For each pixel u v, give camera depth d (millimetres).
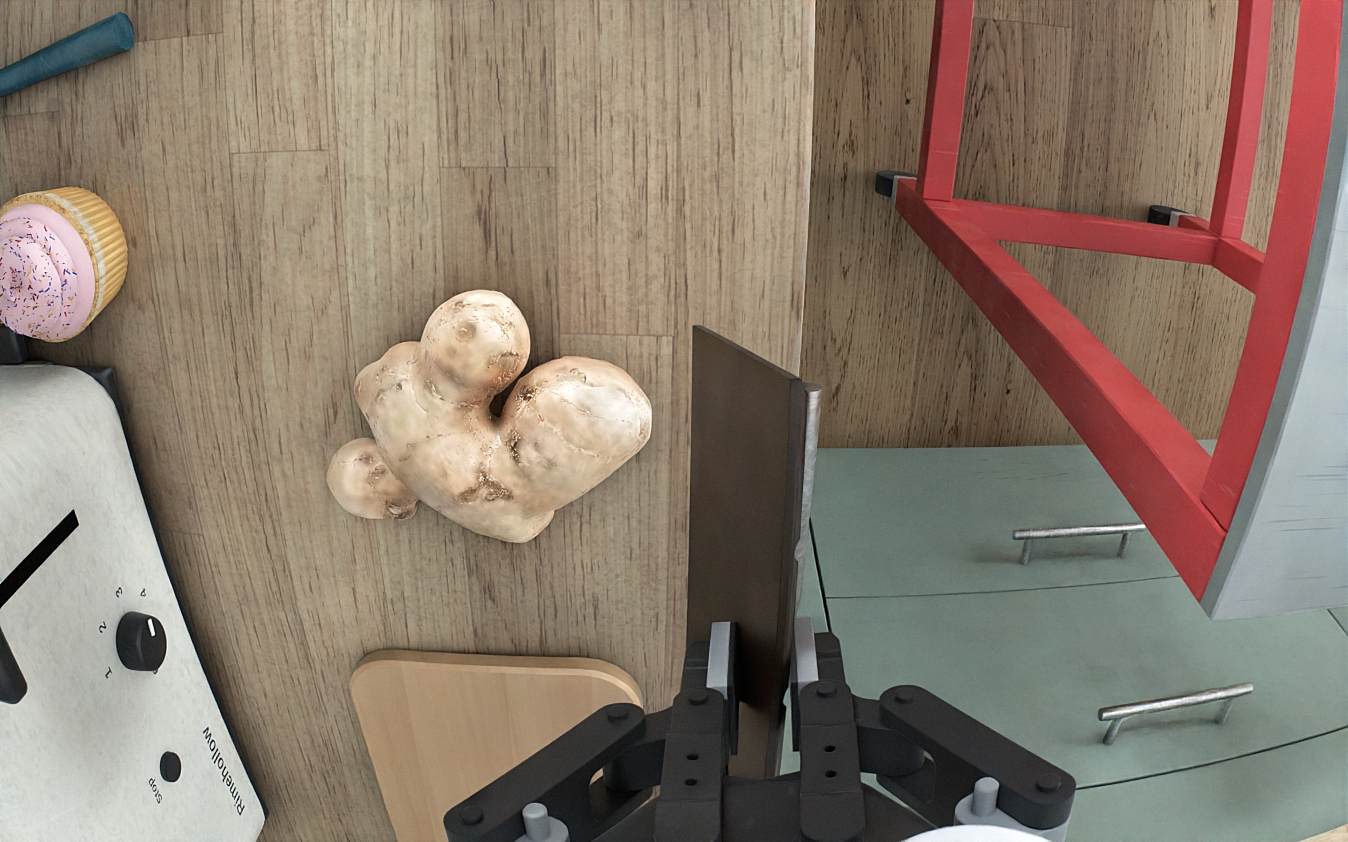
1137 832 574
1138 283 1249
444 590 398
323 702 428
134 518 366
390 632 408
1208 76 1144
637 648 400
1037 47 1160
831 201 1249
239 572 406
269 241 353
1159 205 1205
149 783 337
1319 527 348
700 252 343
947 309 1284
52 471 311
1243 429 370
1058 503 1080
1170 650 785
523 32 322
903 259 1267
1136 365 1288
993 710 746
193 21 328
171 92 337
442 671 398
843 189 1243
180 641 389
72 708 297
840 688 207
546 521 357
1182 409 1305
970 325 1288
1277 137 1158
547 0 318
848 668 823
